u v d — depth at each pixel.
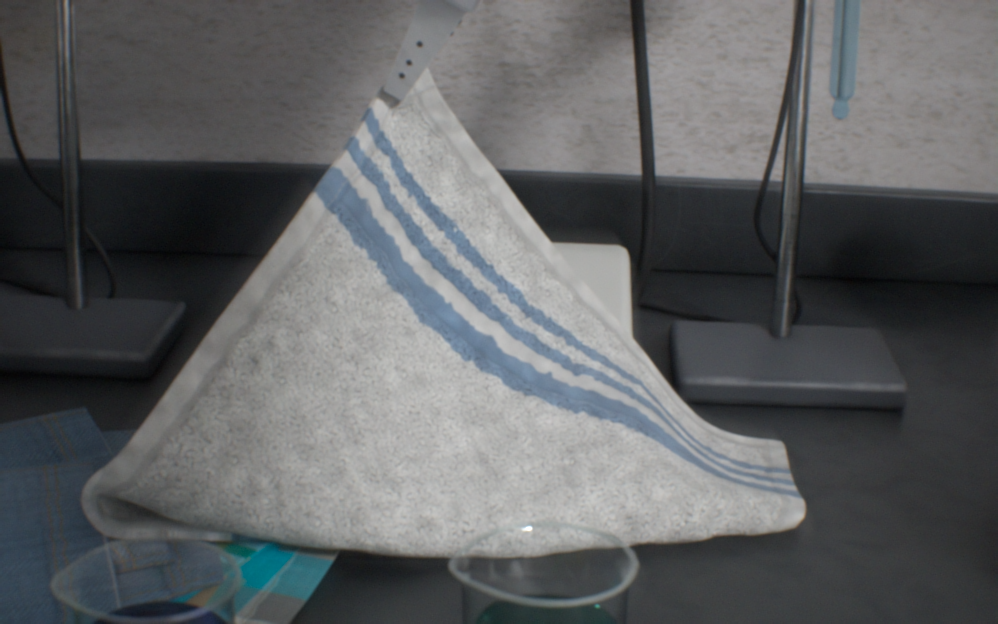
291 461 0.611
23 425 0.694
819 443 0.753
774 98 0.985
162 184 1.005
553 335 0.703
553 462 0.654
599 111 0.994
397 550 0.619
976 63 0.969
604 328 0.725
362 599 0.602
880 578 0.624
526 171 1.002
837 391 0.789
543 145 1.004
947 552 0.645
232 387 0.609
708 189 0.987
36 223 1.019
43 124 1.016
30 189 1.011
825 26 0.967
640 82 0.842
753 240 0.997
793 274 0.837
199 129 1.012
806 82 0.801
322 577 0.612
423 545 0.620
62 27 0.811
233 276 0.980
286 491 0.605
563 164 1.007
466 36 0.983
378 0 0.978
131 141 1.017
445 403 0.663
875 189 0.987
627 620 0.591
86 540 0.595
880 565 0.634
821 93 0.982
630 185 0.989
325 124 1.007
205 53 0.995
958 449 0.748
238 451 0.600
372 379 0.650
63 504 0.628
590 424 0.670
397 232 0.672
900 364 0.858
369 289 0.659
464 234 0.691
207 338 0.609
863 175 0.998
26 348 0.808
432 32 0.642
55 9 0.810
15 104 1.012
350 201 0.656
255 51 0.993
